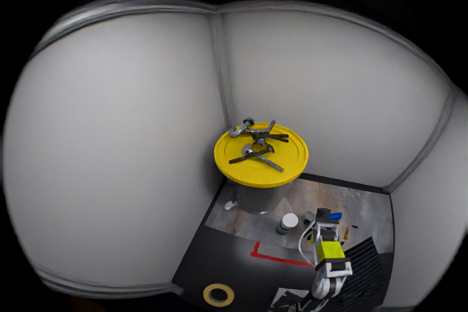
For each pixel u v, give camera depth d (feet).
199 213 2.183
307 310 0.777
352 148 2.000
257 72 1.660
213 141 2.151
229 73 1.768
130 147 0.886
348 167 2.326
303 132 2.158
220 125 2.241
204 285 1.511
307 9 0.720
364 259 1.415
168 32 0.766
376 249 1.452
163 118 1.138
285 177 1.367
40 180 0.229
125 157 0.858
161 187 1.296
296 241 1.930
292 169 1.426
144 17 0.480
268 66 1.549
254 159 1.575
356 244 1.662
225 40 1.378
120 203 0.845
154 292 0.983
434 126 0.814
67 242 0.331
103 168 0.689
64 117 0.353
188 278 1.582
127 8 0.265
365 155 1.976
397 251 1.179
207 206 2.427
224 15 1.085
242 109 2.207
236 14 1.052
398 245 1.243
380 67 0.920
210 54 1.429
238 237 2.080
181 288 1.419
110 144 0.717
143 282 0.973
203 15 0.973
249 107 2.139
